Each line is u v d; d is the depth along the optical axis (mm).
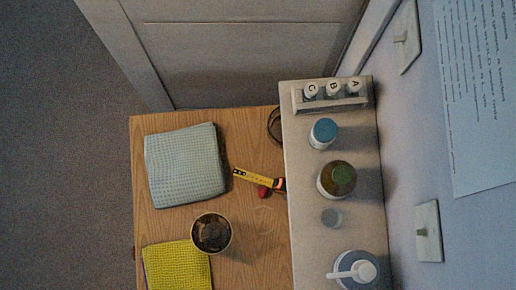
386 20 1016
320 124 1082
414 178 940
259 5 1165
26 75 2138
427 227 867
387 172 1117
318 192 1157
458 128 729
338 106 1173
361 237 1147
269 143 1553
